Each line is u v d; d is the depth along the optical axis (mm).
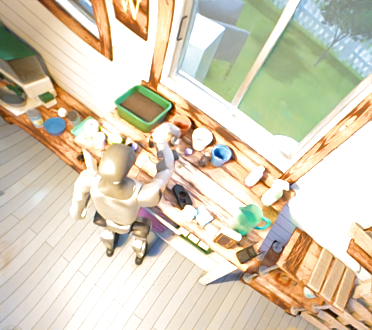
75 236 1752
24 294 1480
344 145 1107
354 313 2127
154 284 1922
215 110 1356
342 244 1670
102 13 1051
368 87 879
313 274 1670
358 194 1287
